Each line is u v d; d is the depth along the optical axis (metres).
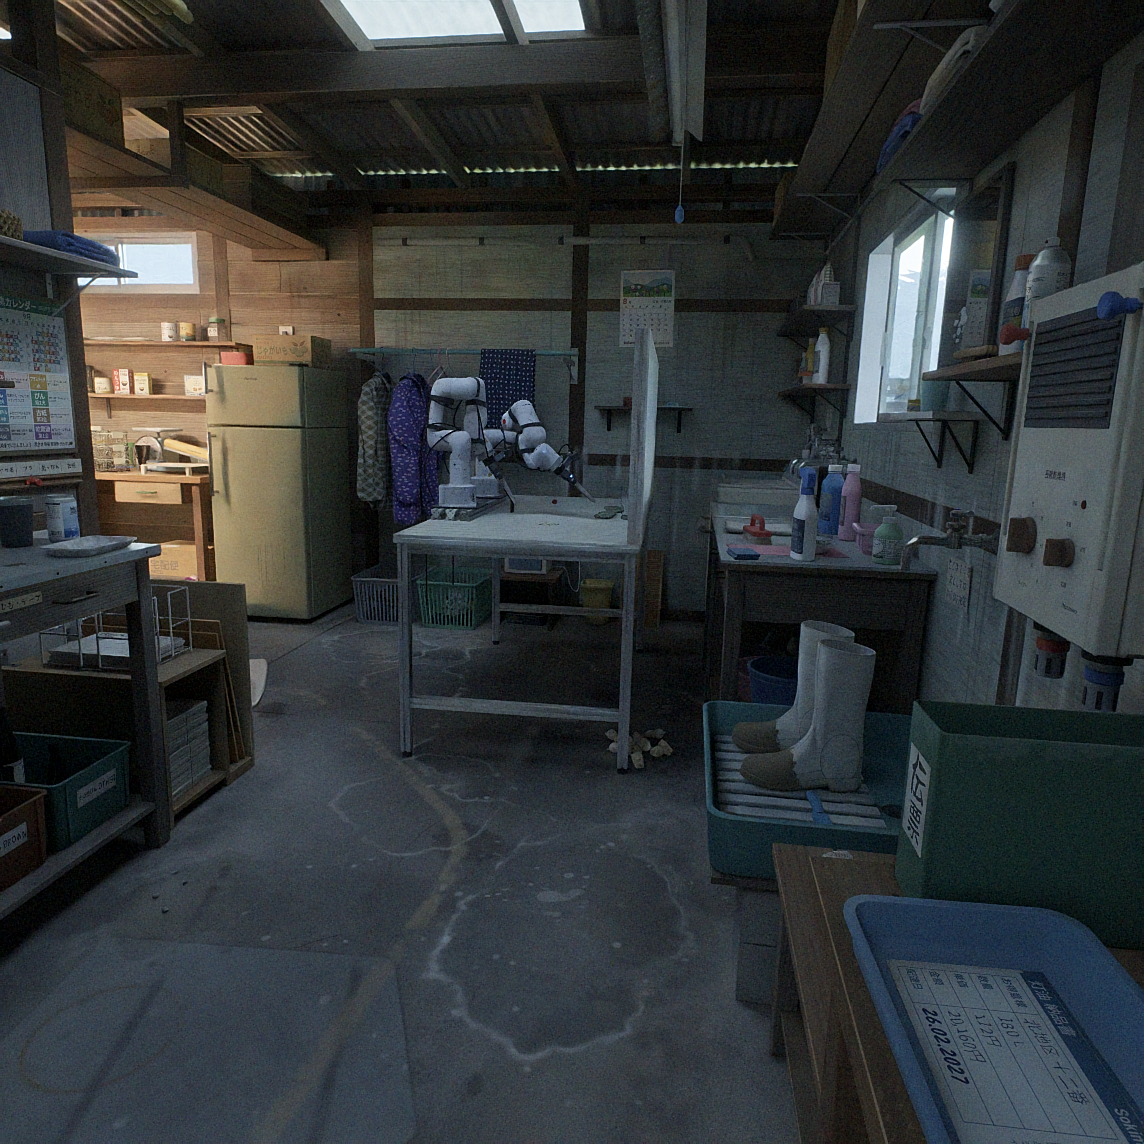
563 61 2.843
